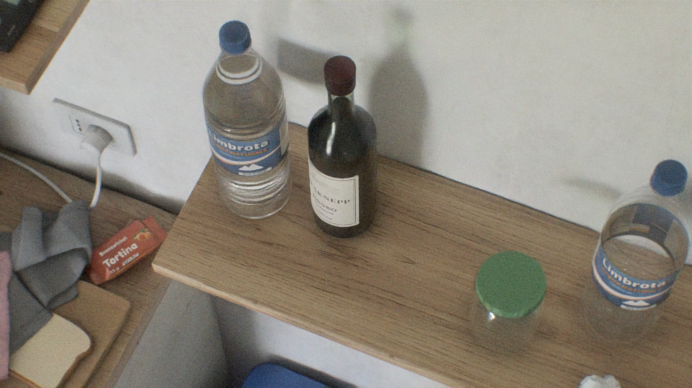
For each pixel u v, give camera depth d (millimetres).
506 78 1434
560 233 1613
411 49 1460
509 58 1402
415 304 1572
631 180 1497
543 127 1481
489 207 1631
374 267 1595
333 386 2427
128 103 1835
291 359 2399
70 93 1882
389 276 1590
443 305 1571
